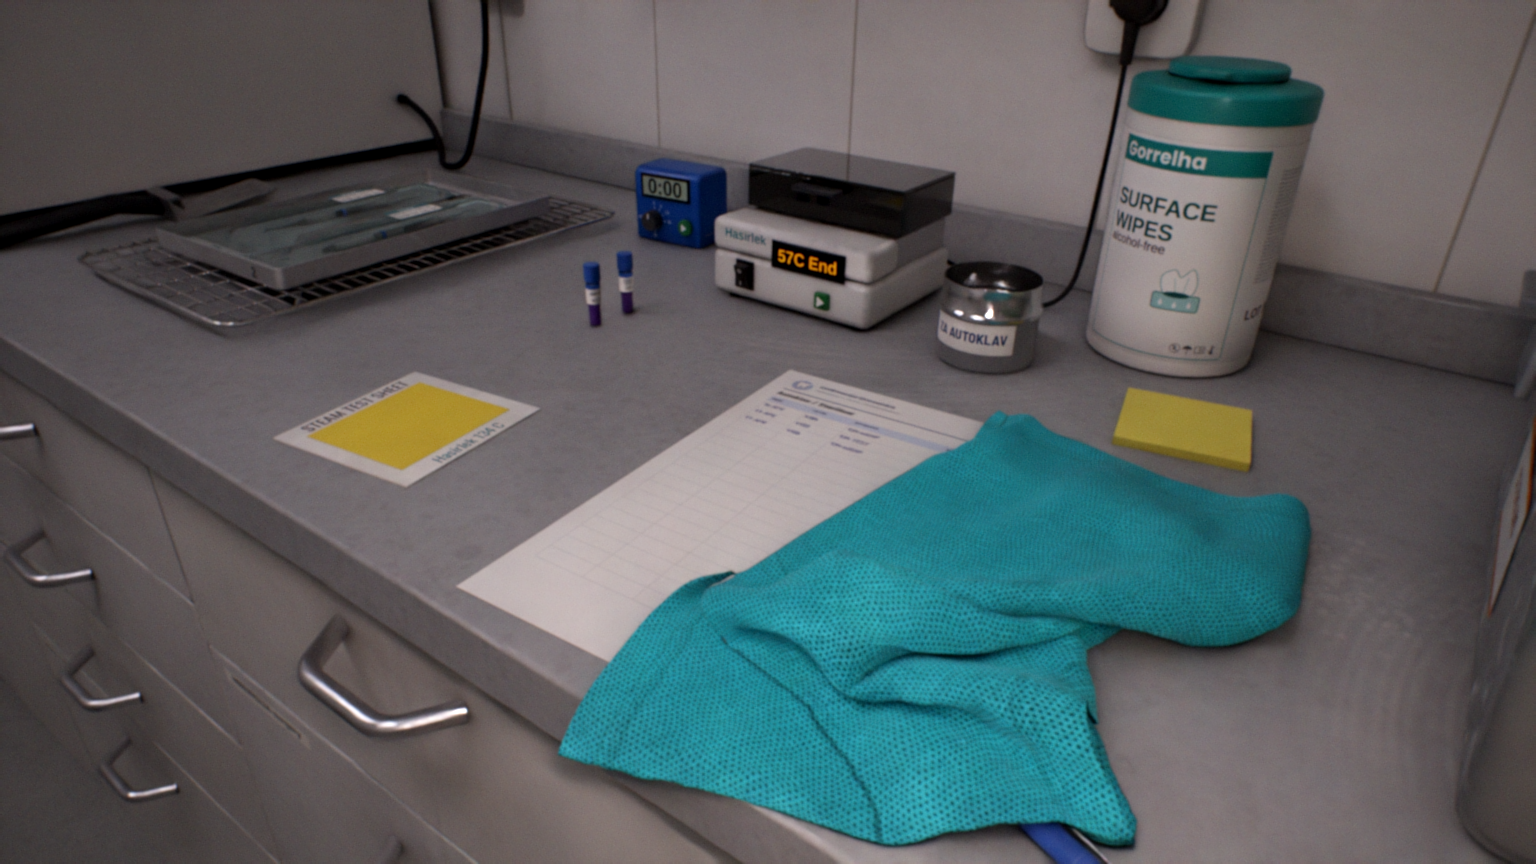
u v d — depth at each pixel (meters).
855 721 0.371
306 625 0.602
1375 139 0.675
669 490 0.525
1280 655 0.415
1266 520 0.475
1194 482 0.543
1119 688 0.396
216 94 1.032
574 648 0.412
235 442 0.565
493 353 0.686
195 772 0.945
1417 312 0.682
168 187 1.076
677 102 1.037
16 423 0.850
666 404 0.619
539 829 0.507
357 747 0.631
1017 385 0.653
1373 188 0.687
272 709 0.711
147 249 0.881
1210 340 0.652
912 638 0.377
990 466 0.533
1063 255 0.822
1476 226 0.659
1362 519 0.512
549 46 1.120
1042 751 0.340
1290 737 0.373
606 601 0.440
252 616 0.659
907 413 0.612
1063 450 0.566
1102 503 0.476
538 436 0.578
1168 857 0.324
